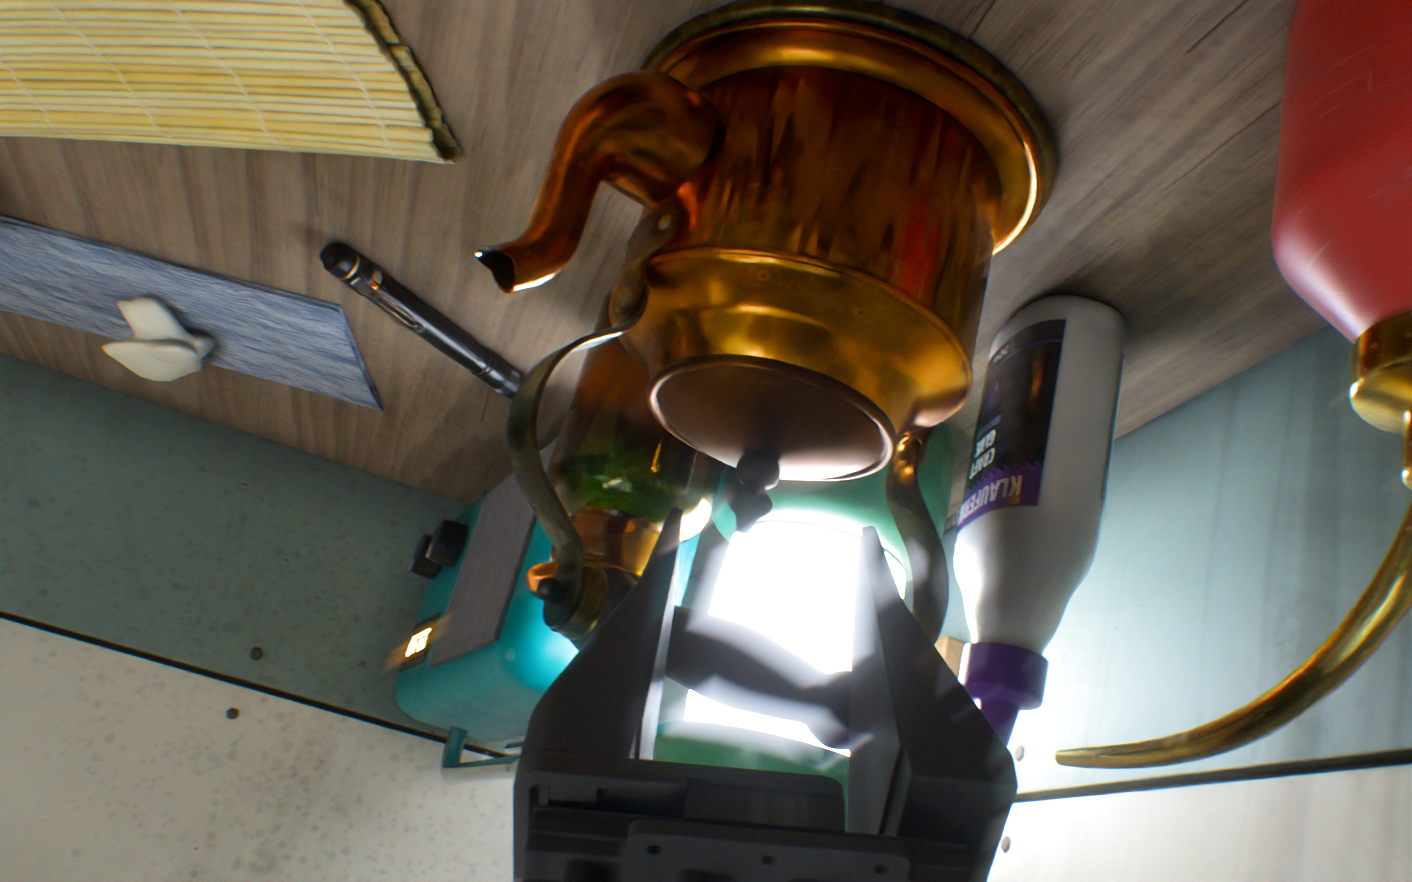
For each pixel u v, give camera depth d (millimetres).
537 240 339
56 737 770
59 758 767
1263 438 472
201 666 807
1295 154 292
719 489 583
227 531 836
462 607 693
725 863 225
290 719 813
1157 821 455
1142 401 529
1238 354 479
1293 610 424
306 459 867
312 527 854
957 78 364
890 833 252
